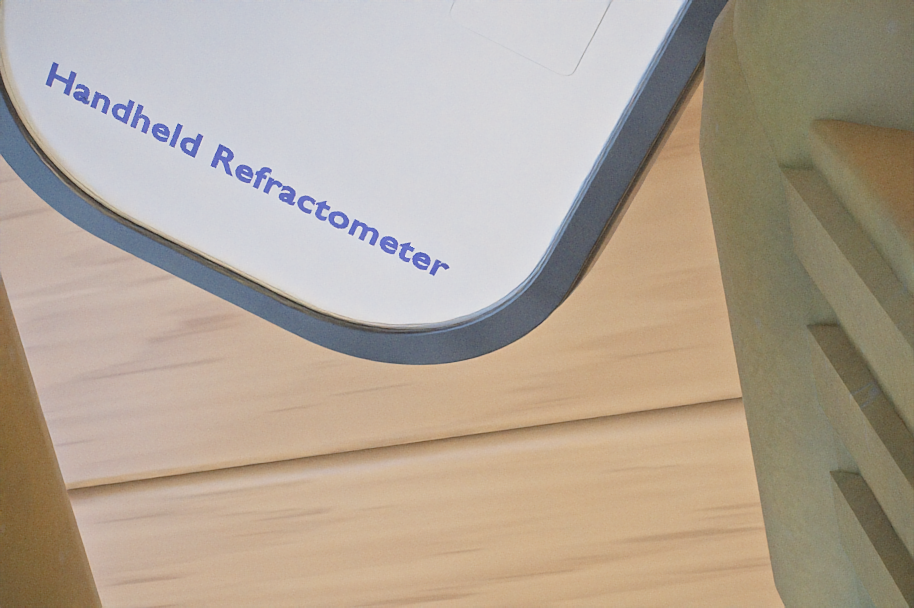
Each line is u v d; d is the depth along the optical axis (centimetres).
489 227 21.9
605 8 20.2
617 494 26.6
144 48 21.7
